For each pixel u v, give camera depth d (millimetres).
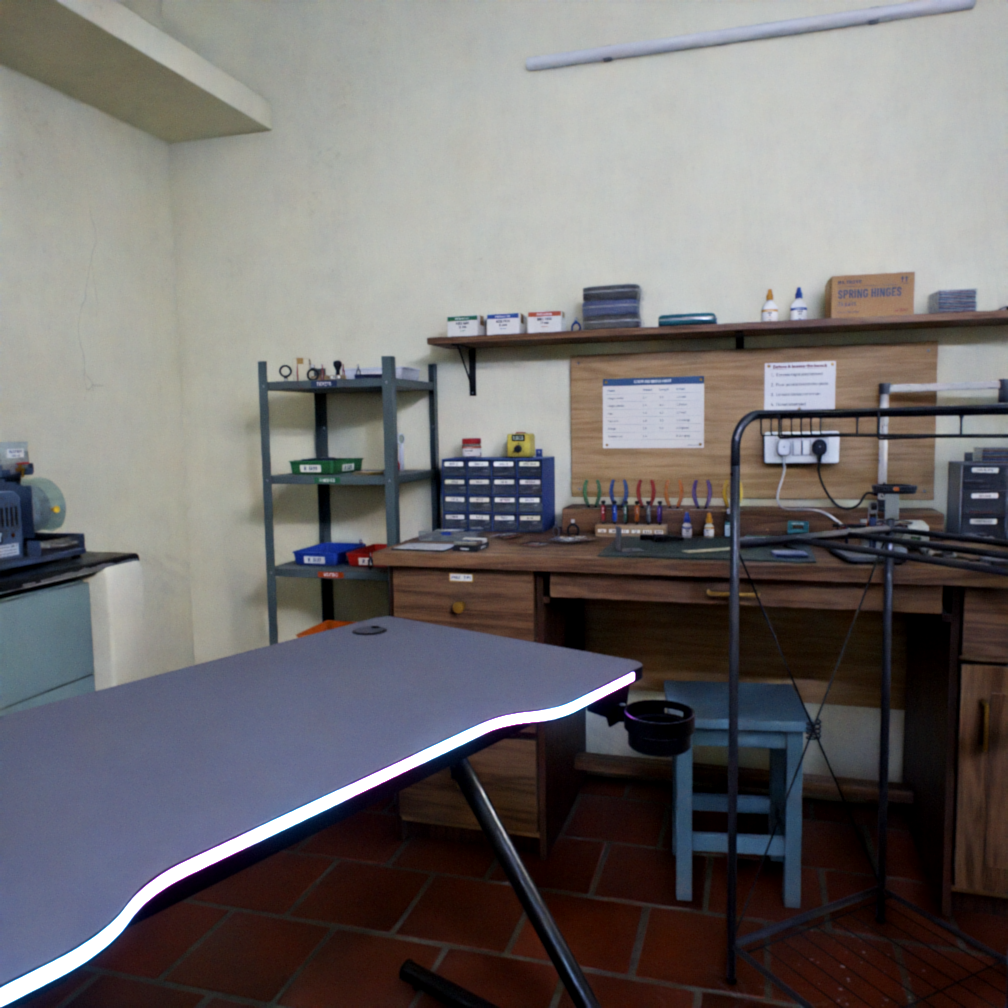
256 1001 1638
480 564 2062
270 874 2099
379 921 1893
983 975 1677
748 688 2094
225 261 2868
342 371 2506
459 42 2569
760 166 2356
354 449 2793
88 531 2558
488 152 2574
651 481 2422
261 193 2806
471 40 2558
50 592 1908
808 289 2349
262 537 2924
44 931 638
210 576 2999
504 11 2521
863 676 2371
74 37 2097
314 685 1235
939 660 1929
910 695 2277
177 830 795
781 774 2099
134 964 1755
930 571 1774
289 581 2909
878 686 2362
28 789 892
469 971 1715
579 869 2100
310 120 2732
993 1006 1472
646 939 1811
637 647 2549
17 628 1823
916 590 1817
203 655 3038
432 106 2611
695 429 2457
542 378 2589
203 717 1105
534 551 2111
